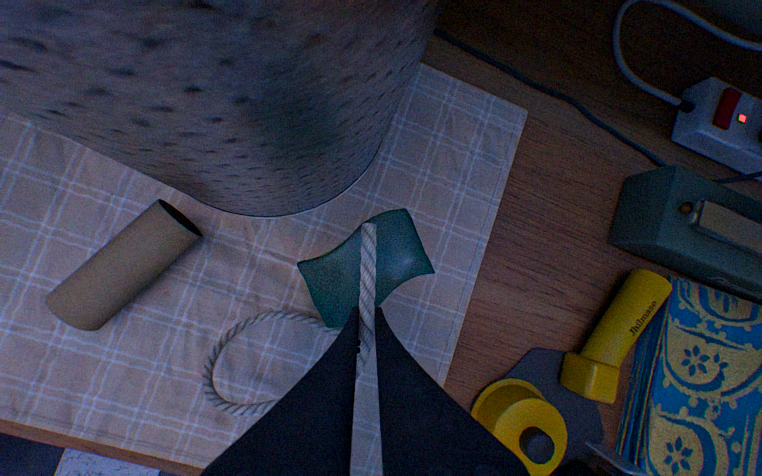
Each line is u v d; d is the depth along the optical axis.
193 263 0.310
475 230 0.356
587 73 0.387
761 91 0.426
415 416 0.084
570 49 0.385
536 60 0.377
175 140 0.118
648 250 0.352
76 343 0.293
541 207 0.370
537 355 0.359
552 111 0.378
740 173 0.415
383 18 0.094
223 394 0.310
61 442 0.288
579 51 0.386
